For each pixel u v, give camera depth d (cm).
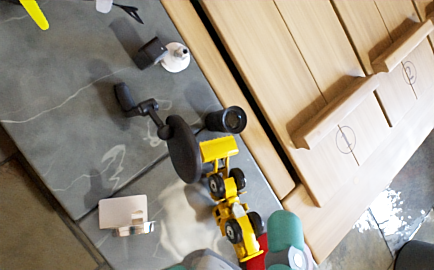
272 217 20.1
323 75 62.6
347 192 66.2
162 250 48.9
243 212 47.7
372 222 145.3
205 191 52.3
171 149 39.8
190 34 52.3
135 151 47.7
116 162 46.5
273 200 58.1
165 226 49.3
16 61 41.3
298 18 60.4
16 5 41.4
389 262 150.1
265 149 57.8
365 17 68.6
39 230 87.8
